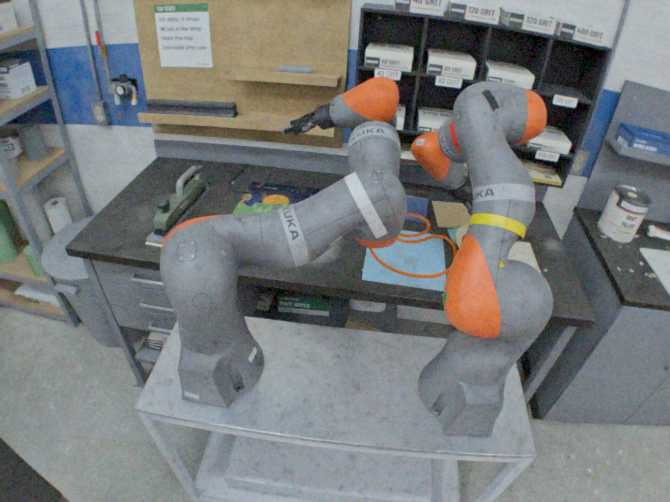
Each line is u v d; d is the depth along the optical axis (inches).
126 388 75.16
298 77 57.96
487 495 44.65
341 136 68.09
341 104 45.24
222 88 65.39
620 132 57.94
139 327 63.39
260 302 81.12
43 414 68.26
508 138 34.23
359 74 56.31
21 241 86.25
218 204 62.80
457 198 52.91
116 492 59.31
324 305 80.23
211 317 33.43
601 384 62.13
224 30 59.29
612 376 60.55
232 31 59.27
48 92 66.99
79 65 65.89
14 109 59.69
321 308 80.82
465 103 33.12
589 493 62.17
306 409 40.50
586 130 60.52
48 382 73.87
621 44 51.88
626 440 69.97
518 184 31.91
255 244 34.47
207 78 64.57
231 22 58.40
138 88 67.79
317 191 67.10
